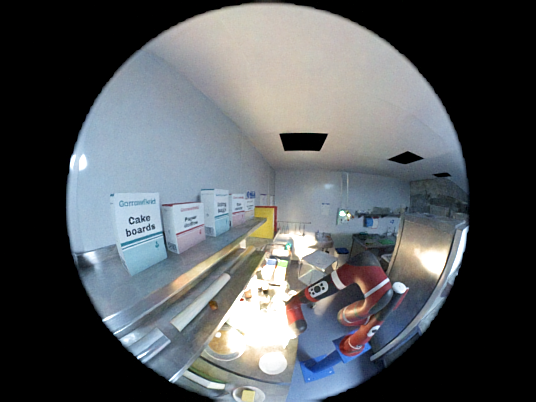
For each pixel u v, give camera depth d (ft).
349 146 3.891
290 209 9.784
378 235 7.359
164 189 1.312
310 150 5.078
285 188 9.764
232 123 2.907
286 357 1.032
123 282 0.289
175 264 0.809
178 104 1.146
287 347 1.318
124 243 0.420
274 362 0.881
